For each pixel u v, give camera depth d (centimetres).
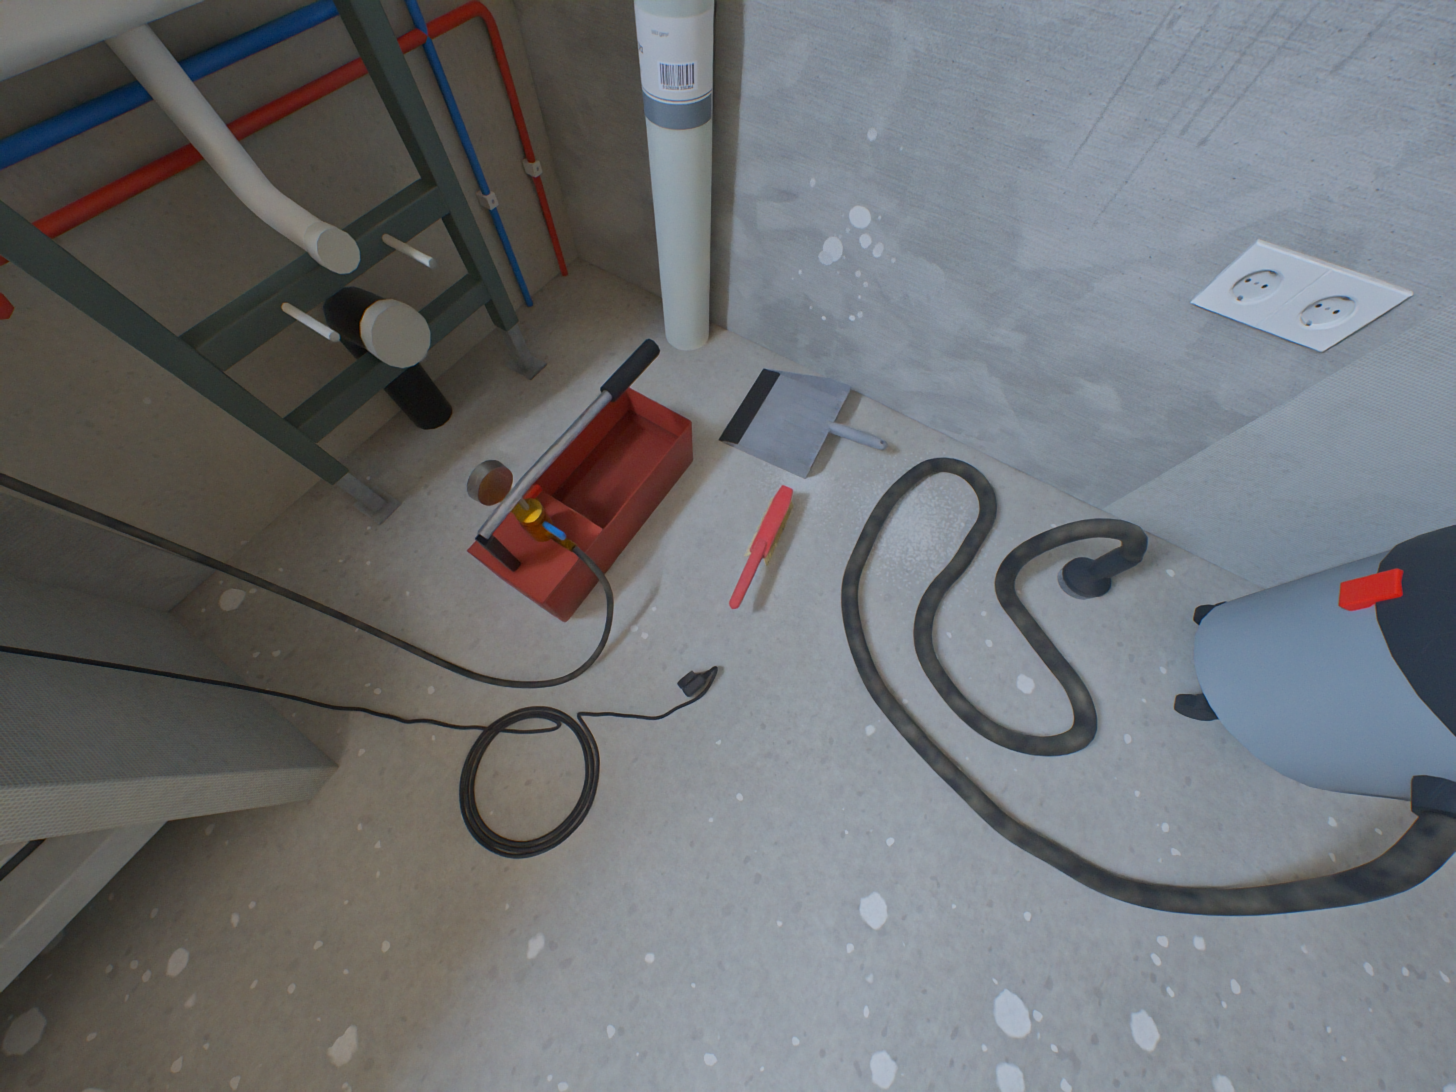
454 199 75.0
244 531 89.1
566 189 108.4
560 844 71.2
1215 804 74.6
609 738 77.4
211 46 57.4
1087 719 76.6
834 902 68.8
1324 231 51.8
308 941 66.1
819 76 66.0
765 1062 61.7
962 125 61.6
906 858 71.1
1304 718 62.6
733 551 91.3
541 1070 61.1
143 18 44.7
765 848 71.4
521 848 70.5
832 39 62.2
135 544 75.5
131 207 58.5
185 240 63.8
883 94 63.6
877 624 85.7
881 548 91.9
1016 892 69.5
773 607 86.8
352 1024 62.6
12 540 63.8
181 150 58.1
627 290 120.4
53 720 47.9
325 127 70.0
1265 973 66.1
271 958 65.3
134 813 49.7
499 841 71.3
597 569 75.2
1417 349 54.8
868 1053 62.2
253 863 69.8
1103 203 59.9
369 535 91.6
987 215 67.7
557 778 74.9
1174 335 66.5
